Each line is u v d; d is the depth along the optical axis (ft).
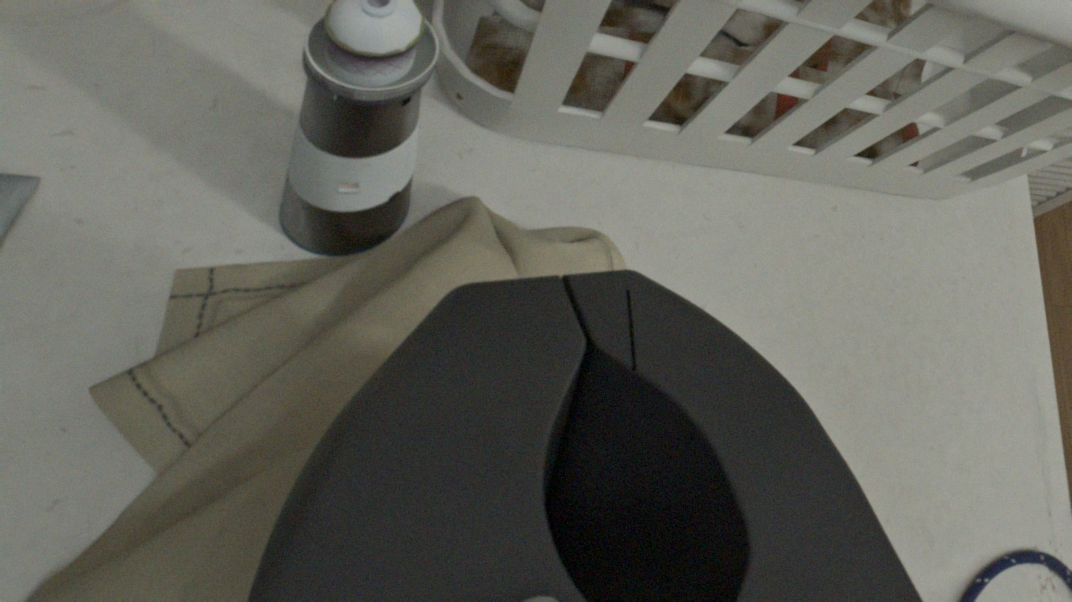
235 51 0.897
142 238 0.774
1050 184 4.266
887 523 1.100
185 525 0.580
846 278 1.255
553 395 0.326
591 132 1.016
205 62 0.875
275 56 0.919
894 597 0.286
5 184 0.719
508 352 0.348
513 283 0.408
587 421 0.377
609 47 0.804
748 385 0.365
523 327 0.370
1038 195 4.423
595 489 0.377
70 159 0.770
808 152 1.139
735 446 0.326
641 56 0.824
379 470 0.268
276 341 0.770
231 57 0.892
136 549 0.583
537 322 0.377
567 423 0.391
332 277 0.823
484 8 1.090
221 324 0.758
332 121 0.639
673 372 0.361
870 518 0.314
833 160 1.168
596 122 0.982
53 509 0.660
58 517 0.660
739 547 0.295
